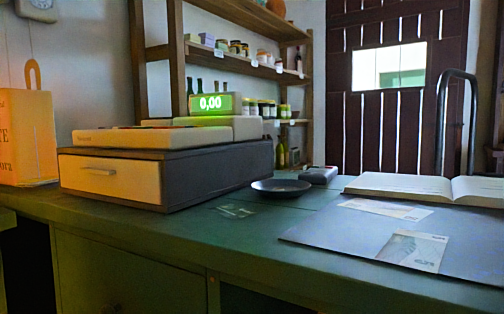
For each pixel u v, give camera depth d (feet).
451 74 3.974
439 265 1.082
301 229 1.481
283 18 7.484
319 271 1.088
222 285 1.471
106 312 1.811
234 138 2.387
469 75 4.484
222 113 2.529
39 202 2.163
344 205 1.861
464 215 1.623
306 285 1.117
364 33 7.961
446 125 7.194
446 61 7.096
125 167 1.896
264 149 2.684
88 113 4.315
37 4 3.567
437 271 1.040
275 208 1.873
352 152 8.444
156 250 1.541
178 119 2.666
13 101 2.649
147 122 2.877
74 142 2.379
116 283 1.906
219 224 1.606
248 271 1.250
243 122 2.476
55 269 2.315
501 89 6.102
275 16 6.707
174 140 1.848
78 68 4.172
